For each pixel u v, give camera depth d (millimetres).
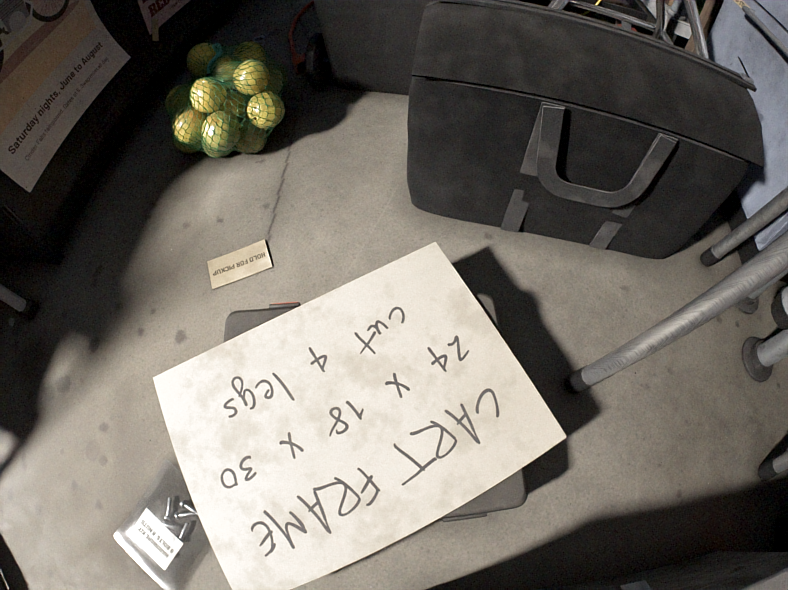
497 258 614
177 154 735
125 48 635
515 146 476
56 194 561
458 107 447
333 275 601
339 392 444
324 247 623
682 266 610
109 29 568
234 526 372
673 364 531
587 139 441
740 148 376
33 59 415
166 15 722
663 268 608
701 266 611
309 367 457
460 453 413
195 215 658
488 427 425
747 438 468
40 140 475
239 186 686
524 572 413
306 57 720
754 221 454
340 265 608
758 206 511
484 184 545
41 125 472
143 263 615
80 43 505
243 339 472
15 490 426
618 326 561
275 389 445
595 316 569
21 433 471
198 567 410
